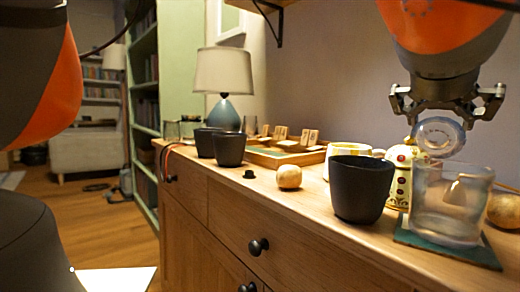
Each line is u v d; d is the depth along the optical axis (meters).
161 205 1.017
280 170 0.443
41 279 0.299
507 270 0.239
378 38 0.694
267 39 1.076
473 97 0.327
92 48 4.152
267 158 0.595
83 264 1.402
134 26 2.109
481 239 0.288
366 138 0.743
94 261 1.431
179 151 0.779
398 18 0.225
